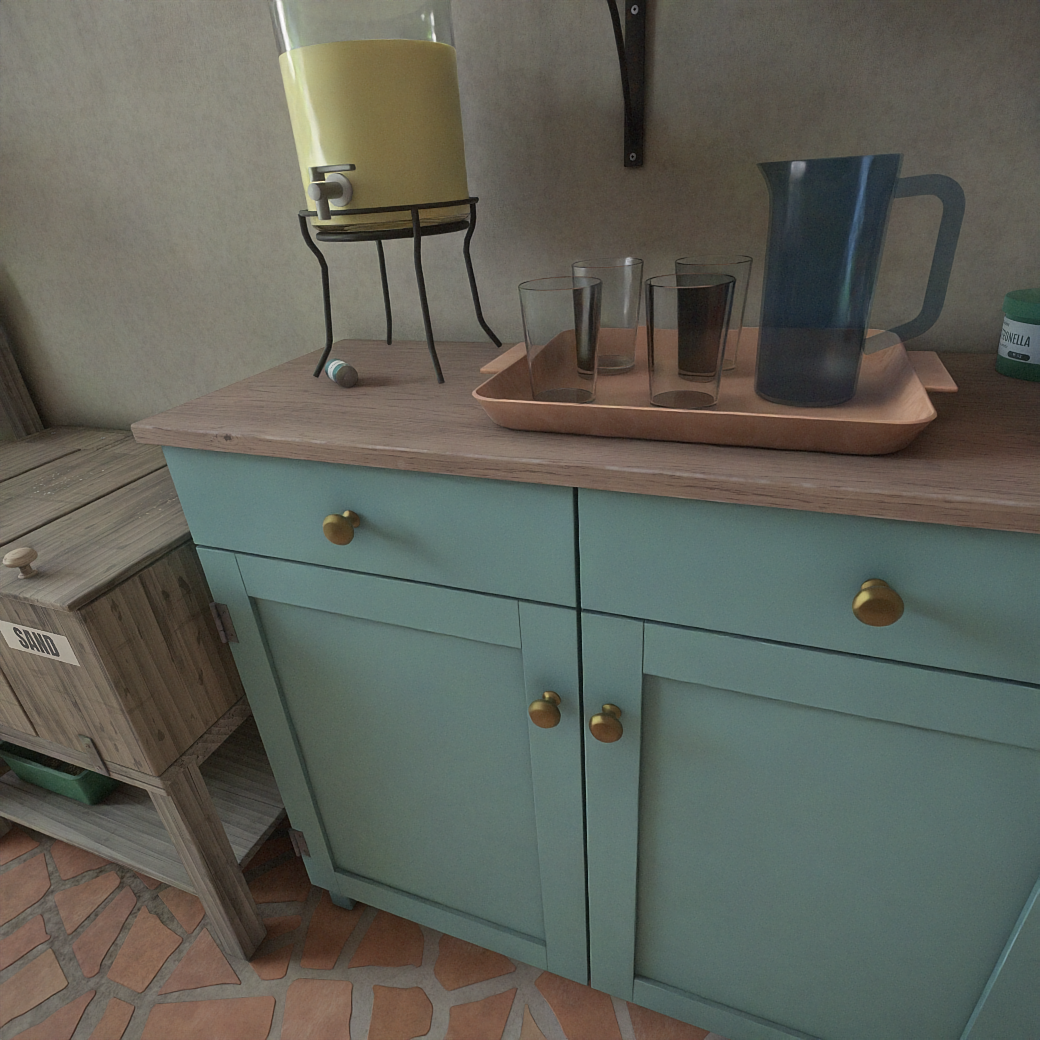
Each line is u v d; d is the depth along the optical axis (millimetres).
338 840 1005
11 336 1326
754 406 613
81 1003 1035
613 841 759
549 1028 965
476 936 974
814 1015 787
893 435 485
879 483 467
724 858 717
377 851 978
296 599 763
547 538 596
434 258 929
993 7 618
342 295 1010
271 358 1115
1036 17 611
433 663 741
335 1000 1016
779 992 790
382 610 719
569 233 848
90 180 1080
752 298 806
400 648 749
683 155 763
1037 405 583
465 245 826
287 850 1252
